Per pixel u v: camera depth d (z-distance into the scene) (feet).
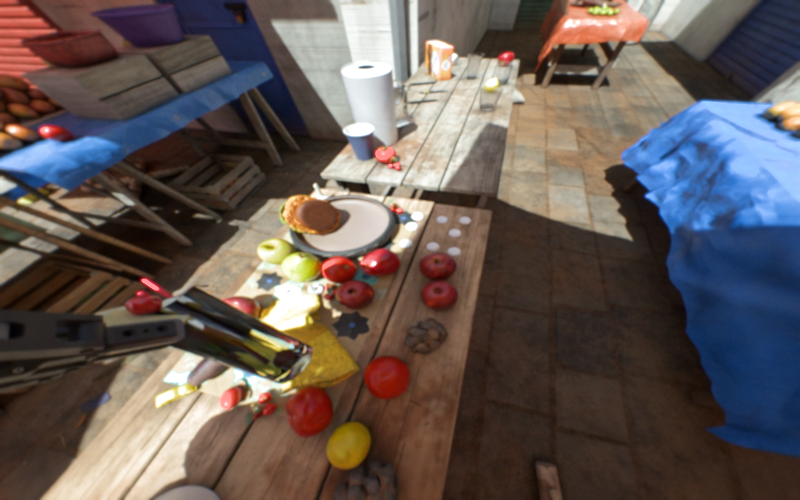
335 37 5.171
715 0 11.293
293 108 7.150
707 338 2.943
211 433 1.275
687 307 3.276
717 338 2.855
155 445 1.253
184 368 1.480
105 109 3.546
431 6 5.168
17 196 4.708
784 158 3.055
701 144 3.754
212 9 5.326
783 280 2.449
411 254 1.968
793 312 2.286
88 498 1.138
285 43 5.483
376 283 1.806
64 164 3.144
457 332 1.566
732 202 3.096
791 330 2.287
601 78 9.247
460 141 2.877
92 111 3.632
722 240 3.056
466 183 2.376
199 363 1.382
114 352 0.507
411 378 1.409
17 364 0.398
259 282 1.845
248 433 1.273
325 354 1.467
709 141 3.649
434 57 3.979
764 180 2.902
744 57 9.519
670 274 3.567
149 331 0.546
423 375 1.417
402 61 5.124
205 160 5.864
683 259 3.511
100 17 3.578
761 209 2.791
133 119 3.698
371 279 1.830
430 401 1.335
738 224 2.947
